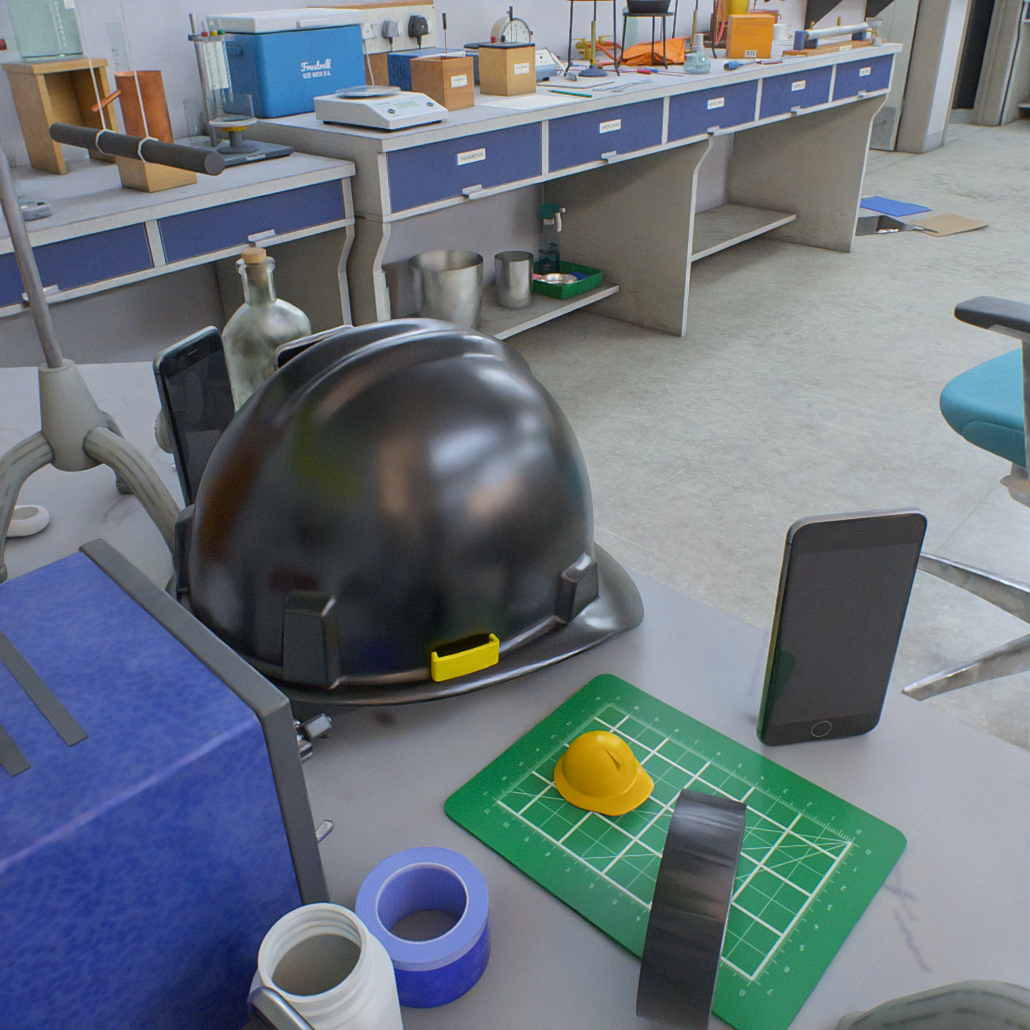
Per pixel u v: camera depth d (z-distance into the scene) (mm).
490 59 2265
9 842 256
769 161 3855
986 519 2026
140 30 2022
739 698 513
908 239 3948
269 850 324
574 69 2742
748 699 512
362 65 2159
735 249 3856
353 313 2075
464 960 359
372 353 451
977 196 4605
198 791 291
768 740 476
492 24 2760
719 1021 358
